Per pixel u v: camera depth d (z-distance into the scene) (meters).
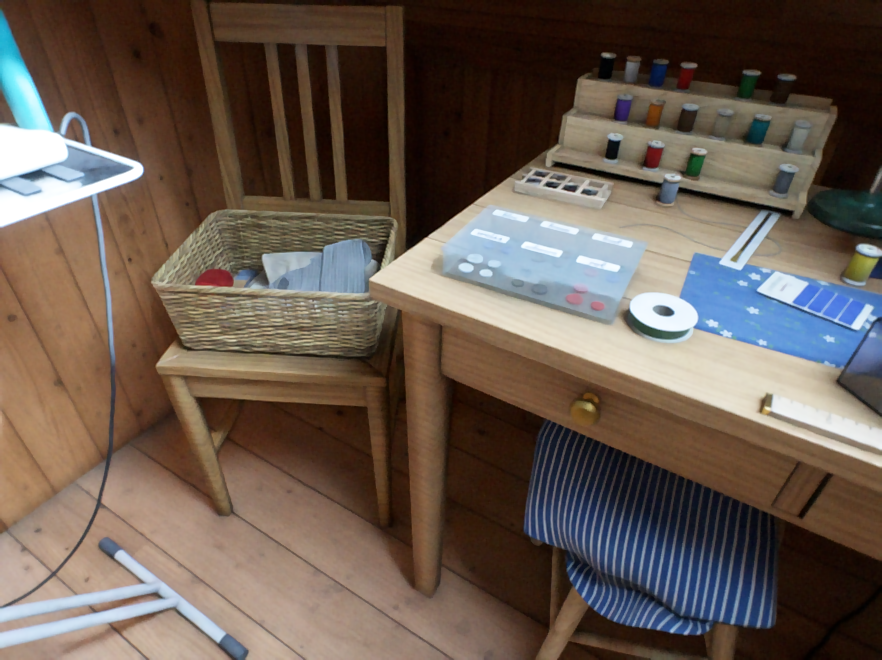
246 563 1.154
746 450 0.540
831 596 1.119
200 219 1.374
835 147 1.432
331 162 1.720
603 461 0.763
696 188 0.859
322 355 0.980
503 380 0.670
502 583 1.129
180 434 1.435
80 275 1.162
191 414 1.037
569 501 0.753
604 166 0.916
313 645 1.027
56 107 1.021
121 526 1.218
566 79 1.698
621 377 0.534
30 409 1.164
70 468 1.291
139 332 1.330
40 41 0.967
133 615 0.971
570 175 0.892
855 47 1.066
